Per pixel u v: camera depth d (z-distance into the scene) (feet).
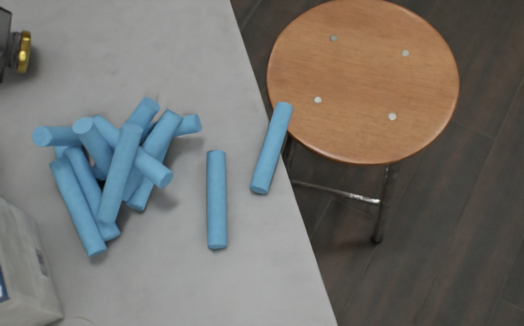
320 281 1.962
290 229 2.030
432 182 4.854
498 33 5.372
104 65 2.284
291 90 3.274
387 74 3.306
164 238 2.026
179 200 2.075
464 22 5.422
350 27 3.422
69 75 2.270
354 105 3.238
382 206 4.026
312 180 4.879
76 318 1.932
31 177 2.118
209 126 2.180
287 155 3.701
